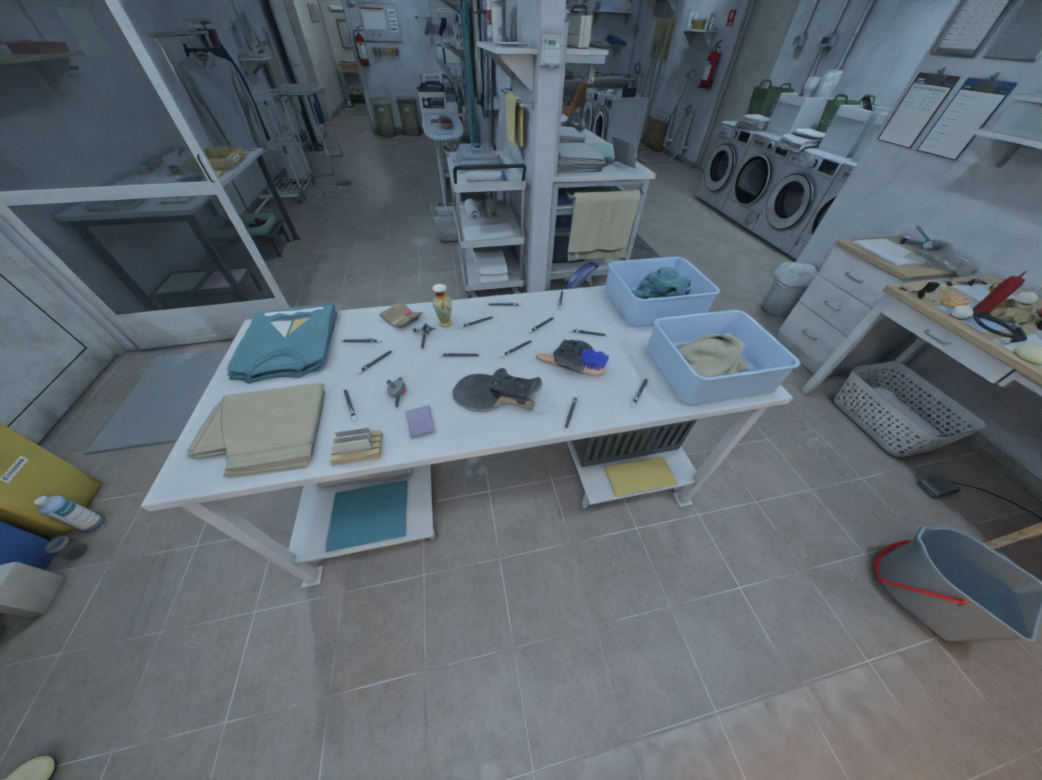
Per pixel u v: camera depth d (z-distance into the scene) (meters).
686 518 1.638
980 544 1.327
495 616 1.348
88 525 1.505
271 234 3.169
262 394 0.999
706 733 1.137
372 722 1.134
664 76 6.111
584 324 1.326
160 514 1.584
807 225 3.345
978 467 1.874
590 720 1.152
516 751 1.098
